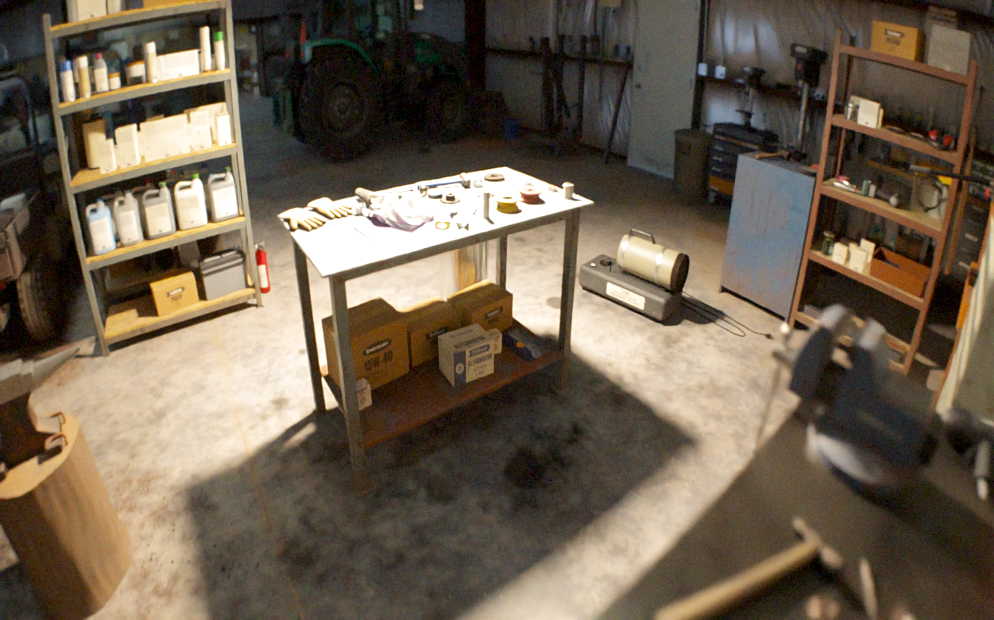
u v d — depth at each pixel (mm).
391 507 1963
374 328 2194
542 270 3911
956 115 3440
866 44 4075
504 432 2365
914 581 574
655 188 6019
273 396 2532
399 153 7374
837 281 3847
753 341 3038
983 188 3067
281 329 3109
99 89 2331
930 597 543
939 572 574
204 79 2695
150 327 2892
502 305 2671
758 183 3168
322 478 2073
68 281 3671
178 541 1703
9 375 1186
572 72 7784
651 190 5934
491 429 2382
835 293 3646
